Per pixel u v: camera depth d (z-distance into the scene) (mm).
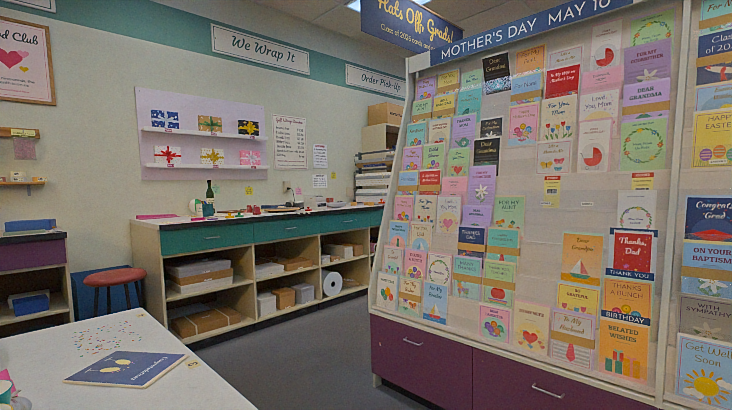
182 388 675
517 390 1365
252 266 2696
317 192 4017
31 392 675
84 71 2528
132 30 2720
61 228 2239
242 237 2600
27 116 2331
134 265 2749
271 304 2864
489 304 1477
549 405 1284
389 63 4781
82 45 2514
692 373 1028
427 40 3284
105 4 2597
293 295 3017
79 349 855
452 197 1708
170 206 2955
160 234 2221
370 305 1911
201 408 611
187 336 2444
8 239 1868
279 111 3638
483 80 1798
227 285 2584
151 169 2836
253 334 2728
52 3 2386
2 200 2265
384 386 1973
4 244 1879
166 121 2842
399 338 1780
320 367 2200
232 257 2939
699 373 1018
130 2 2704
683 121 1187
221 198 3252
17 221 2117
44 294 2156
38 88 2357
